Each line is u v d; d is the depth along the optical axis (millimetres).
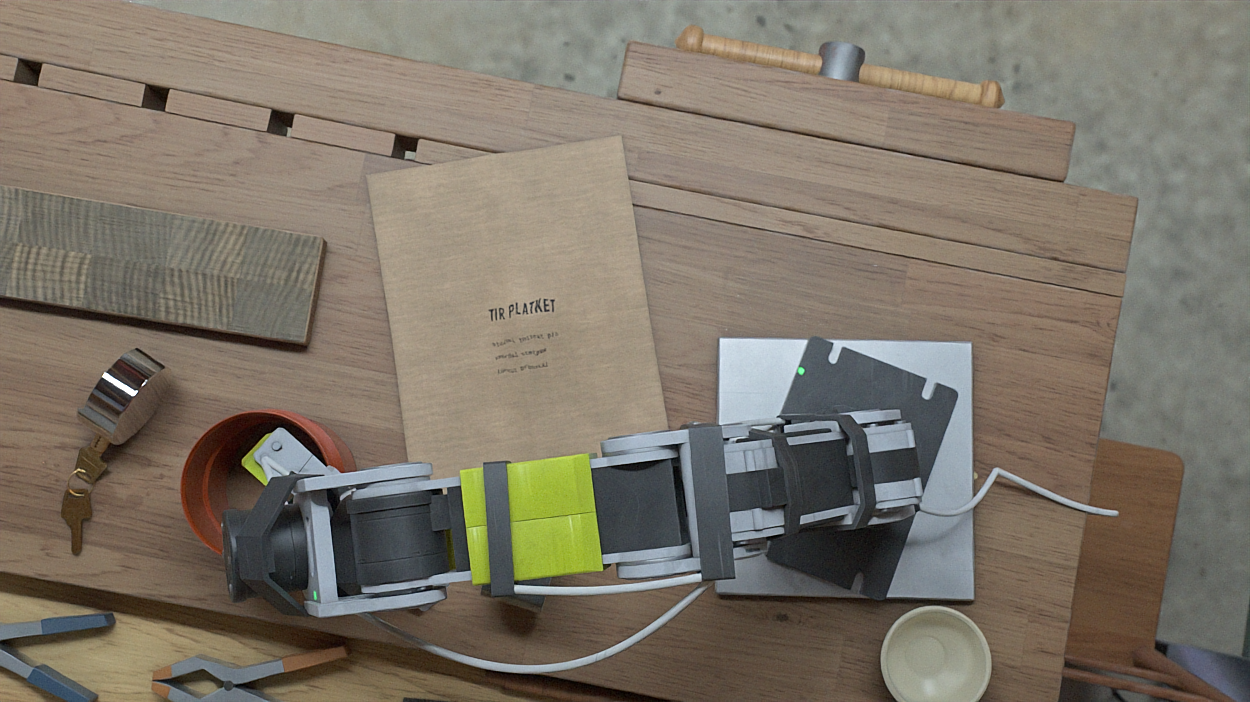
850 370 1186
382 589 839
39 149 1220
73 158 1219
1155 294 2080
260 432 1201
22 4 1230
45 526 1194
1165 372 2071
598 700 1208
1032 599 1192
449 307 1204
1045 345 1209
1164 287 2081
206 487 1127
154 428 1201
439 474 1194
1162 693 1519
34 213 1193
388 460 1199
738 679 1186
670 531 821
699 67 1228
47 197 1194
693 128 1224
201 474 1118
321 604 856
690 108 1226
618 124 1224
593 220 1212
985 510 1198
